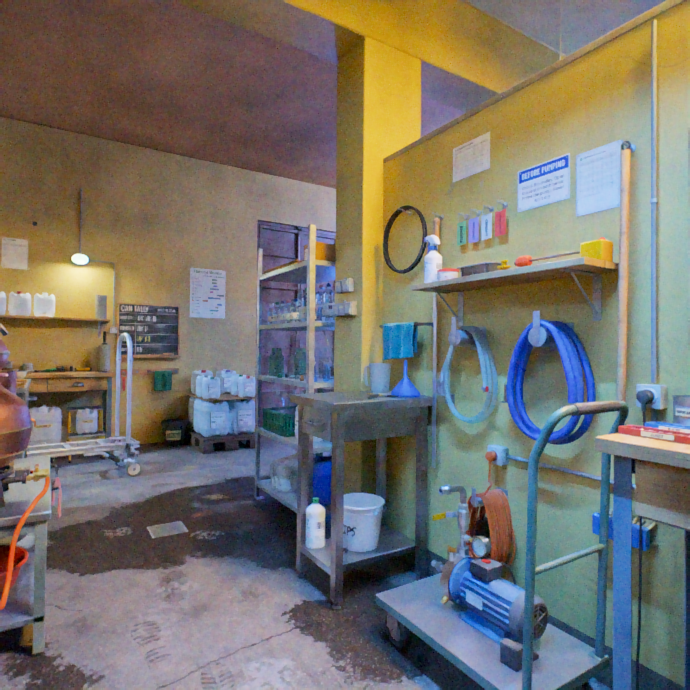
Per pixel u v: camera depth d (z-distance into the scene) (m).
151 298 5.363
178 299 5.519
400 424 2.204
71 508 3.175
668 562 1.398
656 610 1.423
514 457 1.841
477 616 1.600
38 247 4.801
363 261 2.558
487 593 1.562
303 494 2.249
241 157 5.610
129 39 3.471
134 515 3.056
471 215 2.075
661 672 1.409
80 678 1.555
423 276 2.334
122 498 3.394
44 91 4.195
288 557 2.467
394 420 2.186
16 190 4.708
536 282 1.792
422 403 2.184
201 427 4.947
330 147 5.305
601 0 2.956
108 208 5.140
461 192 2.127
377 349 2.599
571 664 1.398
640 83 1.487
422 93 3.155
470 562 1.640
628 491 1.089
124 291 5.217
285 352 6.297
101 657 1.661
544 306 1.762
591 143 1.619
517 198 1.872
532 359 1.801
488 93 3.146
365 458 2.552
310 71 3.850
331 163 5.764
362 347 2.551
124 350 5.200
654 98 1.435
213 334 5.731
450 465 2.157
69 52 3.632
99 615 1.919
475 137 2.063
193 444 5.152
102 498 3.390
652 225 1.432
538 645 1.486
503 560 1.799
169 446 5.175
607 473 1.416
